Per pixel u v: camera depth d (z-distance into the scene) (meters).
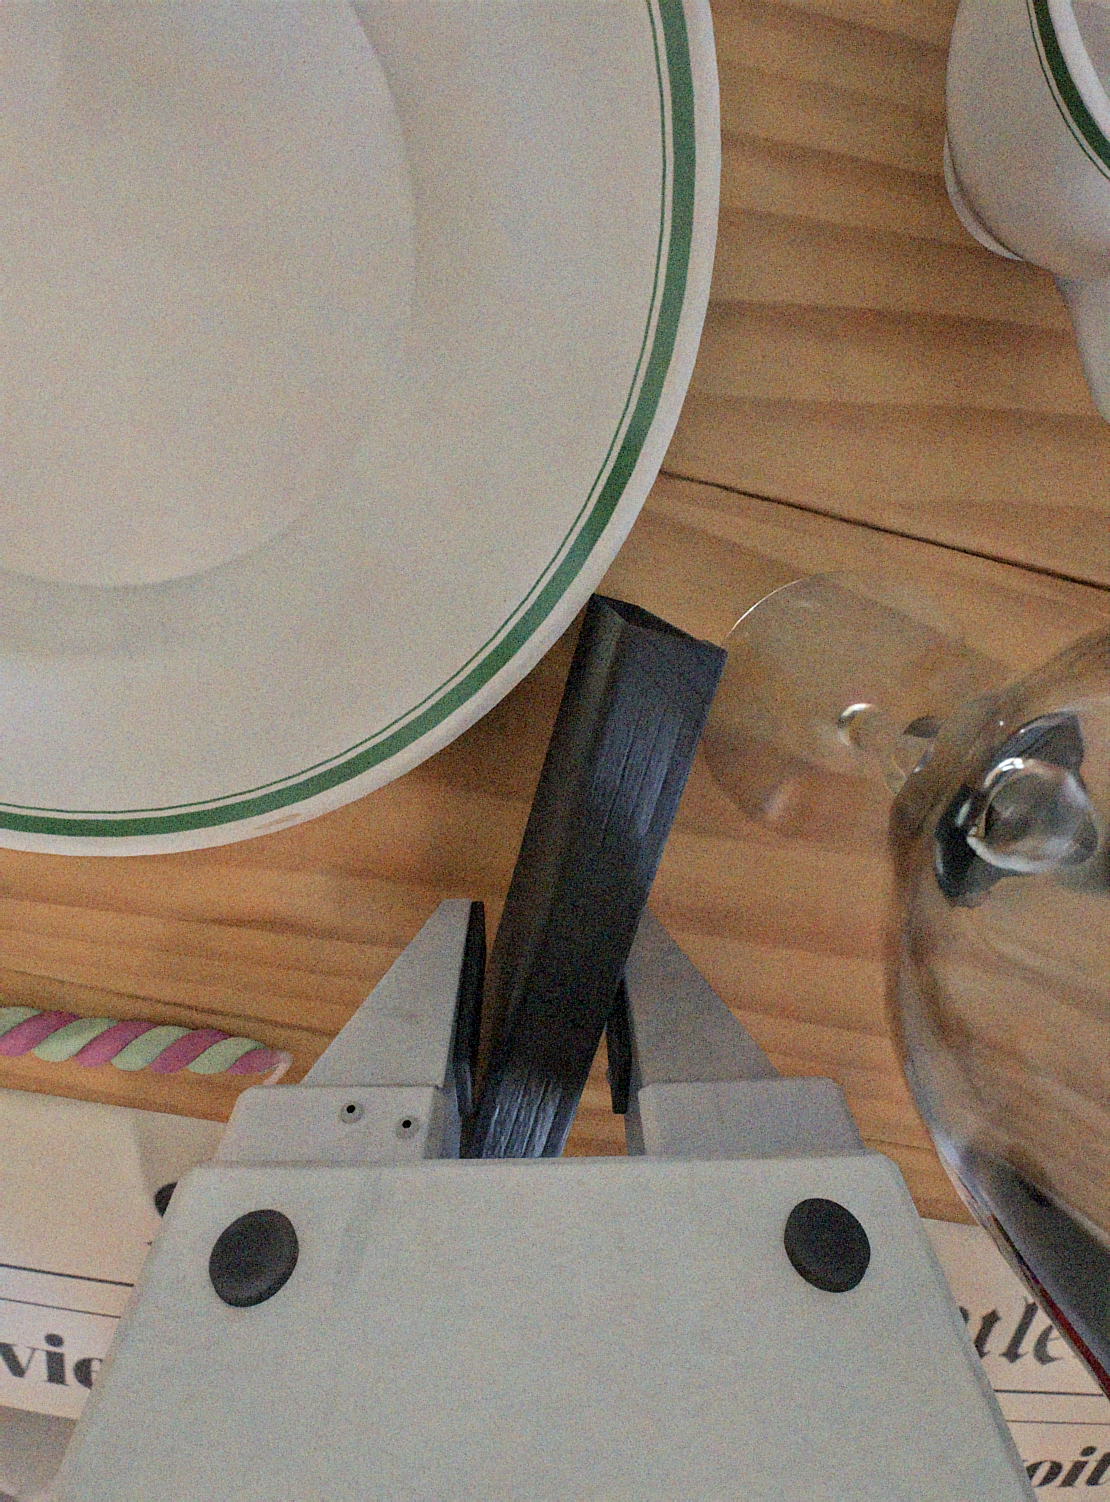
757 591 0.154
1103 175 0.092
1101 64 0.125
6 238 0.110
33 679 0.116
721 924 0.174
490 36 0.096
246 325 0.113
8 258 0.110
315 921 0.173
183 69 0.105
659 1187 0.057
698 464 0.148
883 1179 0.058
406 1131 0.074
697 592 0.154
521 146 0.099
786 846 0.169
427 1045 0.090
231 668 0.116
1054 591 0.155
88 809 0.120
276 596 0.117
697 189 0.098
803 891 0.172
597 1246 0.053
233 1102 0.186
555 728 0.153
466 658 0.115
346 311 0.113
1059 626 0.157
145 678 0.117
